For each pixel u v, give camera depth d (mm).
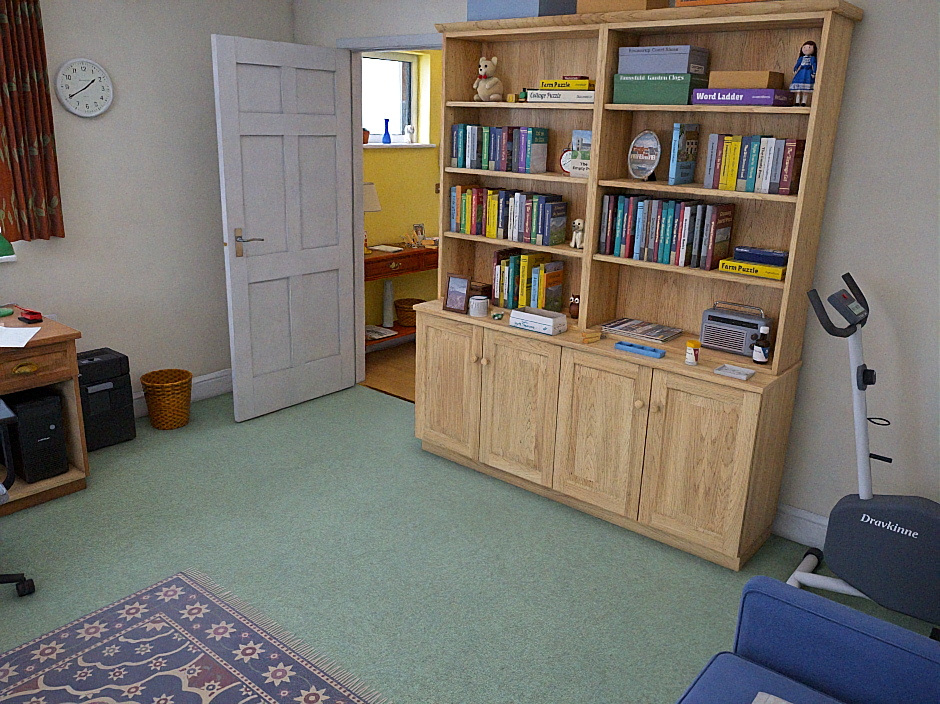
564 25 3111
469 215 3680
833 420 3052
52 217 3691
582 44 3364
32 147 3538
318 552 3039
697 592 2859
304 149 4242
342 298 4667
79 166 3800
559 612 2717
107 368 3816
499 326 3427
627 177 3355
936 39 2584
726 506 2926
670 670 2446
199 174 4307
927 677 1642
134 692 2272
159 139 4087
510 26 3263
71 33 3648
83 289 3939
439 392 3775
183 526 3196
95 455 3819
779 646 1843
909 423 2878
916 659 1657
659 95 2966
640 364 3013
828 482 3113
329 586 2823
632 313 3476
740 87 2777
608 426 3185
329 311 4626
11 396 3310
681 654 2522
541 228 3432
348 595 2774
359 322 4881
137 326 4207
